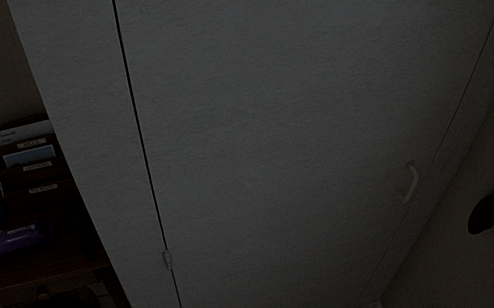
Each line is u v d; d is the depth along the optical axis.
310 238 1.195
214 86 0.701
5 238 1.213
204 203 0.924
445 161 1.126
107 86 0.636
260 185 0.938
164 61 0.637
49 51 0.563
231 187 0.912
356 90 0.811
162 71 0.649
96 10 0.543
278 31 0.659
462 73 0.873
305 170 0.950
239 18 0.622
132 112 0.687
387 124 0.921
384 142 0.967
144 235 0.941
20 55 1.155
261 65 0.699
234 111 0.756
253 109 0.766
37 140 1.274
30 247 1.271
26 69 1.193
